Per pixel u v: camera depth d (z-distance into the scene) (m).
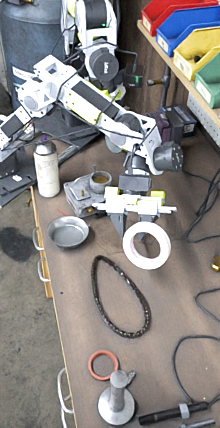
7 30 1.822
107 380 0.832
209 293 0.990
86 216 1.172
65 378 1.786
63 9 1.109
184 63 0.989
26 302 2.056
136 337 0.898
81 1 0.924
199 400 0.811
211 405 0.806
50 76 0.907
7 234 2.386
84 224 1.104
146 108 2.055
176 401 0.809
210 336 0.903
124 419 0.767
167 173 1.321
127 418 0.769
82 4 0.919
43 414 1.683
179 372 0.849
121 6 2.201
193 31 1.007
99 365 0.856
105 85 1.022
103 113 0.912
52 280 1.008
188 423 0.782
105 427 0.773
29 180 1.227
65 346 0.884
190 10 1.110
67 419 1.671
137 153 0.918
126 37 2.197
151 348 0.885
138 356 0.871
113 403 0.755
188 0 1.225
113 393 0.727
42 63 0.924
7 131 1.084
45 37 1.759
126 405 0.782
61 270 1.030
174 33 1.141
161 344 0.892
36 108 0.974
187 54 1.043
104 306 0.957
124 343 0.892
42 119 1.492
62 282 1.004
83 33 0.913
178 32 1.142
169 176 1.310
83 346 0.885
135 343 0.892
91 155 1.385
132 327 0.919
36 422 1.662
